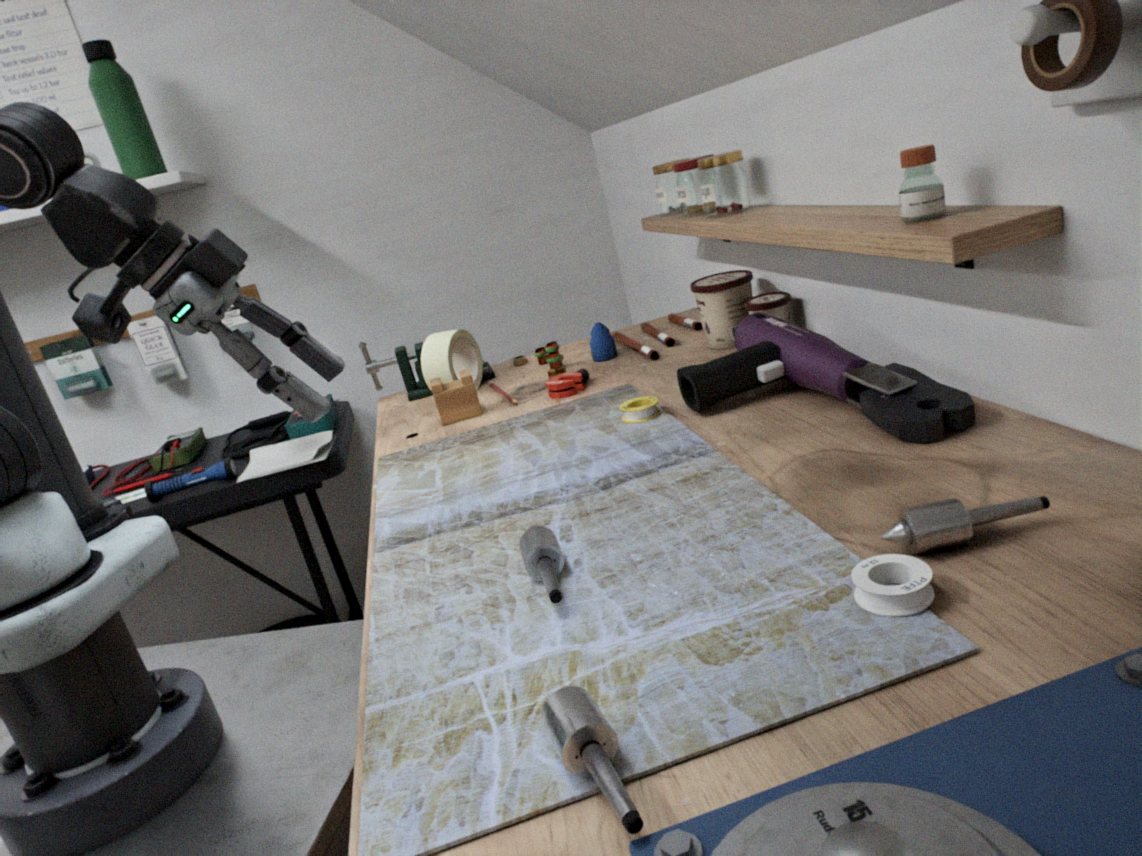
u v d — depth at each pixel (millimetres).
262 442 1707
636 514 710
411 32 1731
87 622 590
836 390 837
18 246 1698
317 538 1996
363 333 1897
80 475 700
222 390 1860
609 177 1848
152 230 464
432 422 1168
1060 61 521
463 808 424
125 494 1565
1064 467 618
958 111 704
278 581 2002
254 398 1880
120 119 1548
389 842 413
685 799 399
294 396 503
